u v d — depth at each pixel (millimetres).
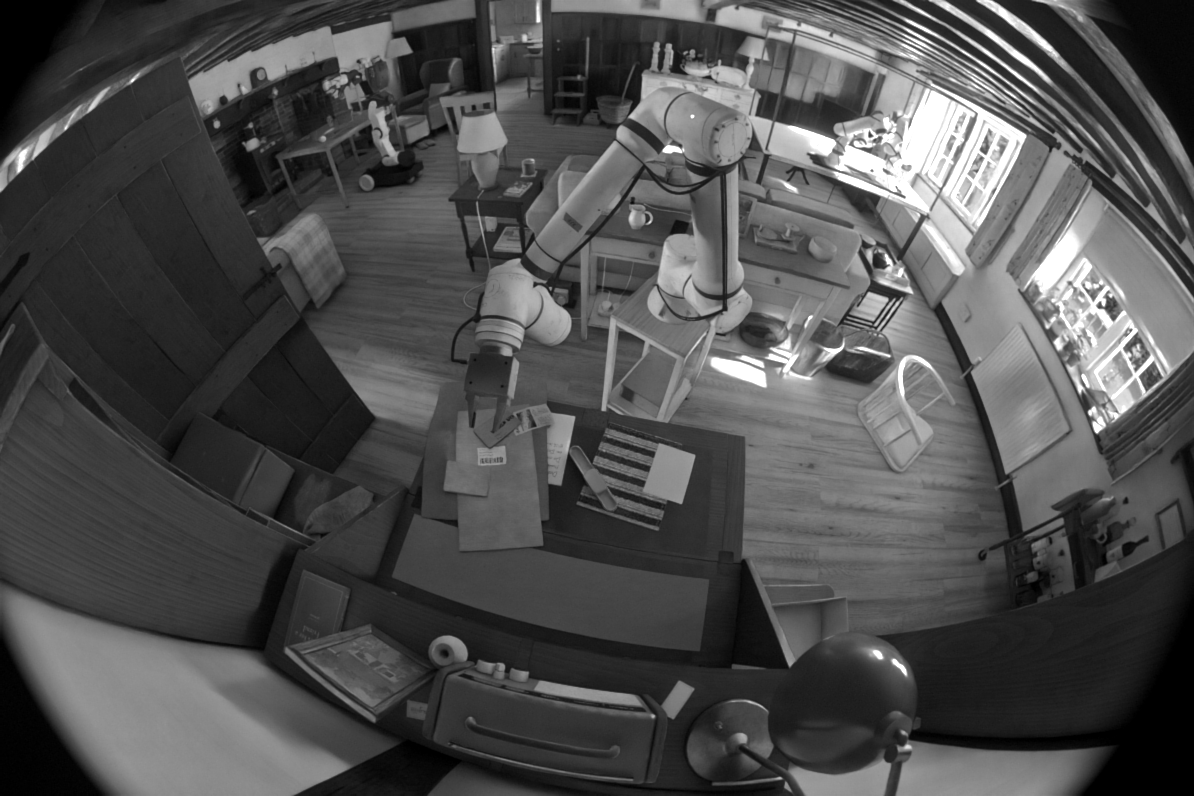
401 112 4398
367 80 2645
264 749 190
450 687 343
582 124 4824
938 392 2152
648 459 1021
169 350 746
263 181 3244
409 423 1920
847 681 228
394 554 833
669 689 465
